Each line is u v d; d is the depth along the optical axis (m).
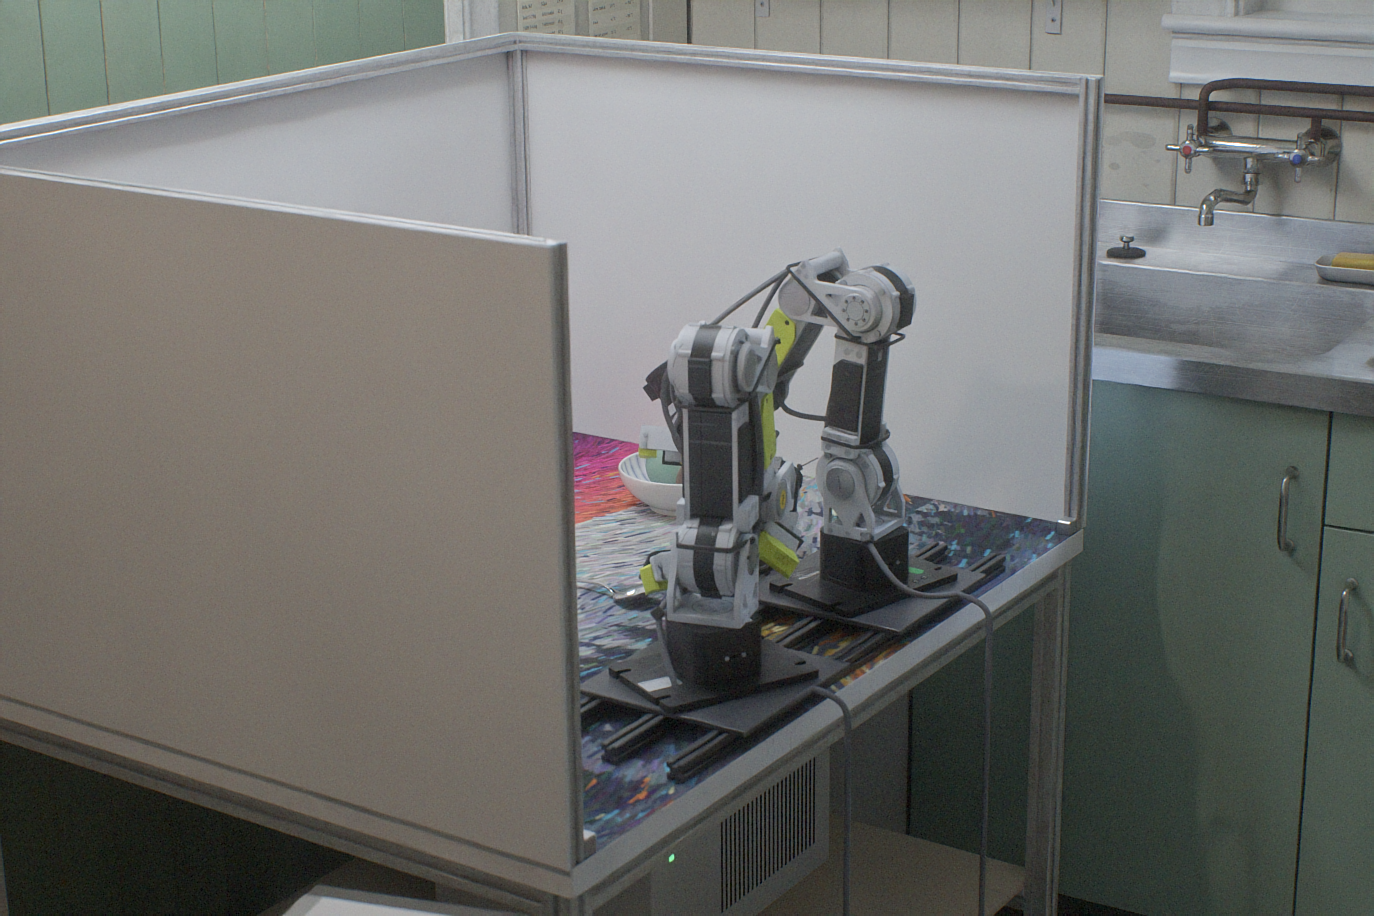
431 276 1.959
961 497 2.988
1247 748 3.058
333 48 3.082
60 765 2.833
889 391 3.008
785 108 2.985
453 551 2.027
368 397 2.036
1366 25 3.271
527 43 3.168
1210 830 3.118
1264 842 3.082
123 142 2.636
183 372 2.159
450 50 3.056
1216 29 3.376
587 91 3.152
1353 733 2.977
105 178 2.622
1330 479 2.903
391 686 2.113
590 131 3.166
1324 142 3.354
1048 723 2.951
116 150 2.629
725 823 2.847
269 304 2.074
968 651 3.235
